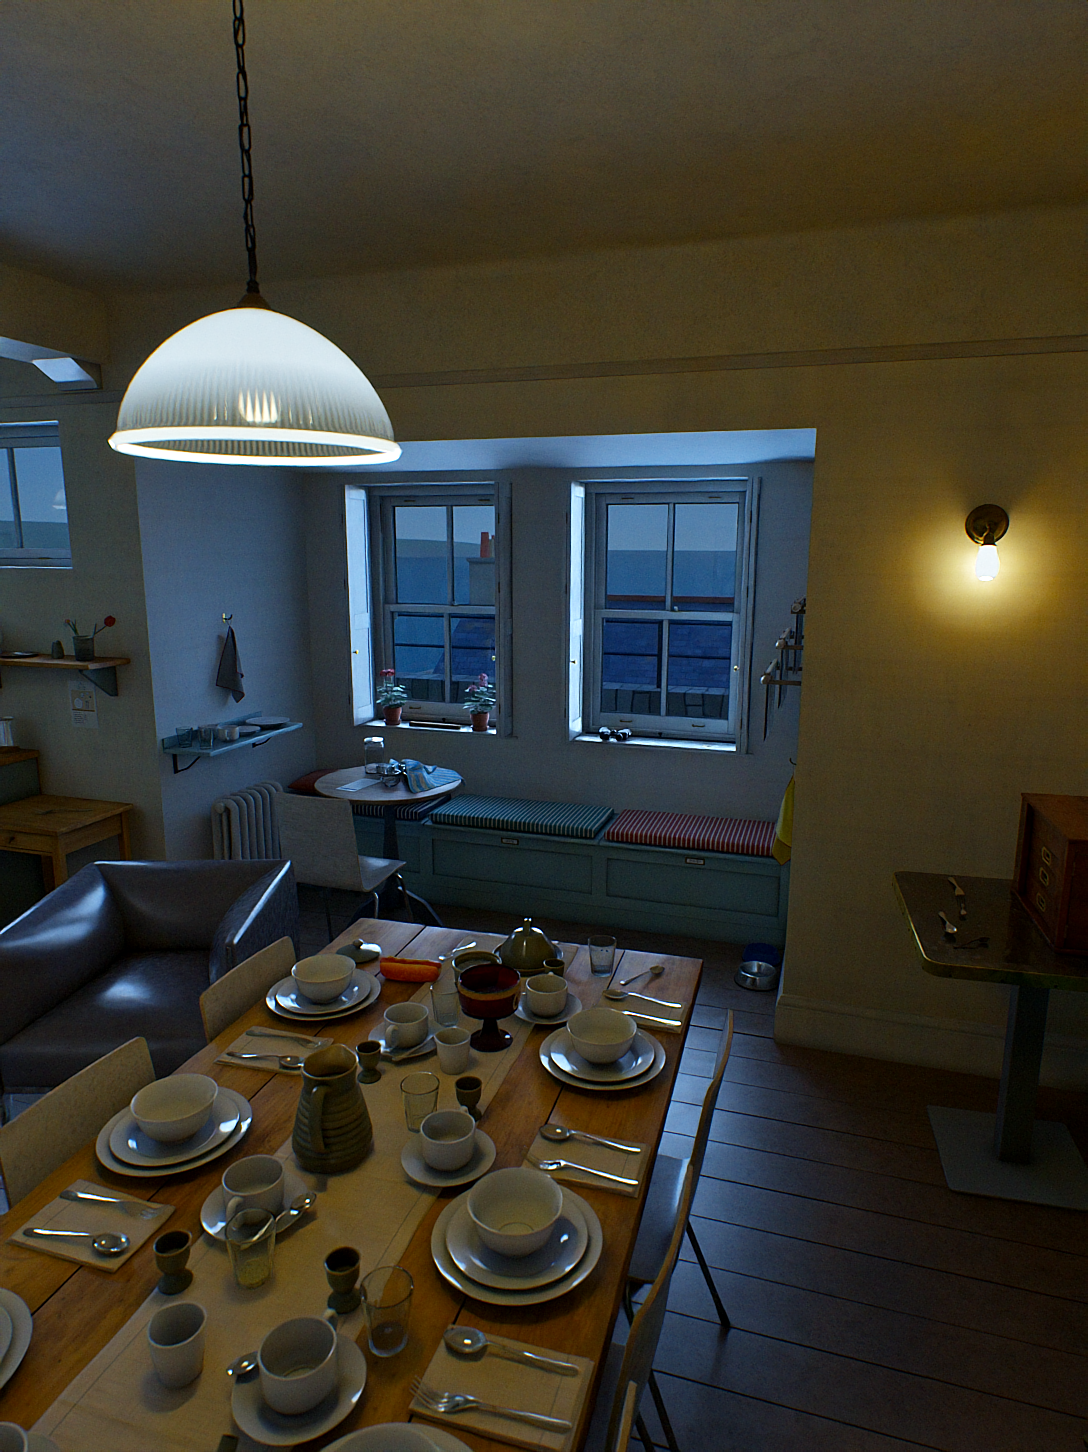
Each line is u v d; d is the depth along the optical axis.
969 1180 2.612
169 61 1.869
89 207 2.681
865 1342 2.092
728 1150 2.755
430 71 1.903
